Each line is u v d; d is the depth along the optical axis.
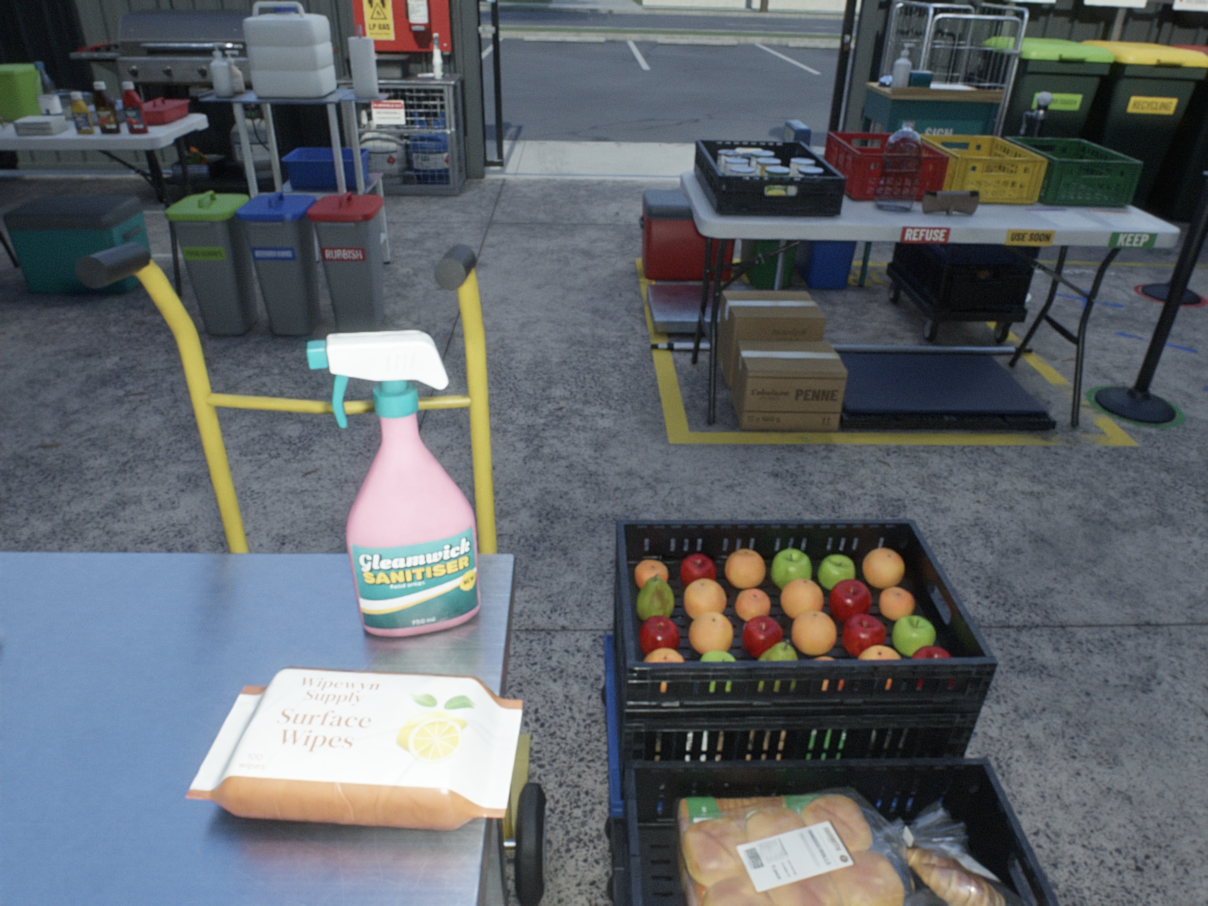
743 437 2.856
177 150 5.582
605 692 1.763
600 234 4.904
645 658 1.349
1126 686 1.894
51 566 0.789
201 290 3.398
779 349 2.941
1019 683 1.898
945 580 1.451
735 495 2.547
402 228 4.931
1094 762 1.708
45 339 3.448
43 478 2.541
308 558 0.810
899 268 3.877
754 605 1.482
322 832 0.557
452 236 4.809
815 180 2.495
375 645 0.711
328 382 3.151
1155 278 4.473
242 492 2.501
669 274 4.209
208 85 4.963
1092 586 2.204
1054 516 2.485
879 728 1.359
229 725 0.603
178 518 2.379
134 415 2.898
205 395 1.038
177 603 0.750
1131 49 4.950
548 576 2.196
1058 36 5.685
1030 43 4.976
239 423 2.865
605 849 1.524
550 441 2.805
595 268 4.366
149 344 3.422
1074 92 5.046
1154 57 4.921
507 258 4.480
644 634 1.404
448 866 0.539
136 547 2.259
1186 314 4.006
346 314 3.476
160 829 0.555
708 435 2.863
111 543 2.271
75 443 2.725
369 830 0.559
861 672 1.292
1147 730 1.783
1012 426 2.933
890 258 4.640
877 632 1.410
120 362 3.268
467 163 5.983
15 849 0.537
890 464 2.725
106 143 3.451
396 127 5.882
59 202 3.896
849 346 3.487
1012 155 2.886
